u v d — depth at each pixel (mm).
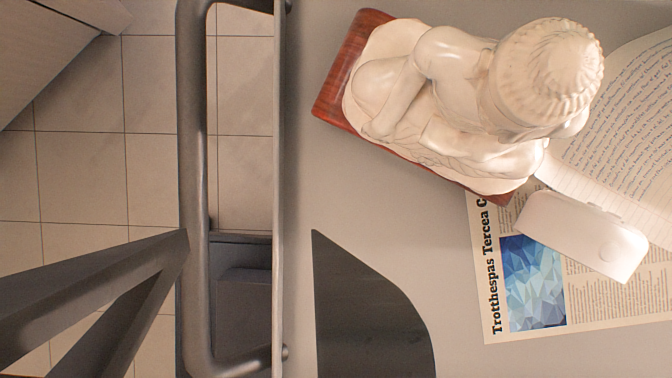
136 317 116
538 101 144
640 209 378
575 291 392
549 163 375
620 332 395
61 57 1099
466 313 401
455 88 199
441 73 198
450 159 279
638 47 353
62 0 879
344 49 332
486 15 365
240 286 999
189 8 309
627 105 364
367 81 272
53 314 86
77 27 1047
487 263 393
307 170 391
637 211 379
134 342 116
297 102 384
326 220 397
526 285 394
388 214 393
